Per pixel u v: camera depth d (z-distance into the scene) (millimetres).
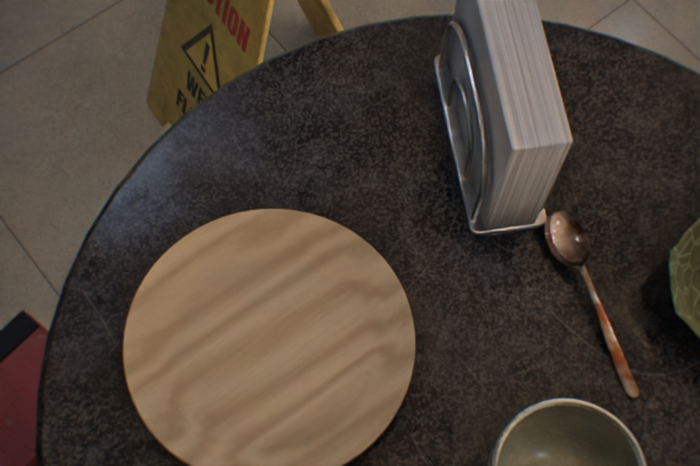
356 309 703
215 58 1578
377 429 655
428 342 697
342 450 651
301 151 751
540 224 728
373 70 779
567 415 635
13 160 1854
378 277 698
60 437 667
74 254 1786
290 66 779
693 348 699
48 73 1925
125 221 727
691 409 682
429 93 772
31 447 1653
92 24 1969
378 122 761
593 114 767
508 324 703
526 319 704
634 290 714
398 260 719
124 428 670
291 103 766
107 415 673
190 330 695
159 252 718
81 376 683
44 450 664
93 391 679
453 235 727
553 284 715
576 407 619
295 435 669
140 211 730
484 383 686
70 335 694
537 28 644
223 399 677
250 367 685
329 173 744
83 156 1860
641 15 2000
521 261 721
